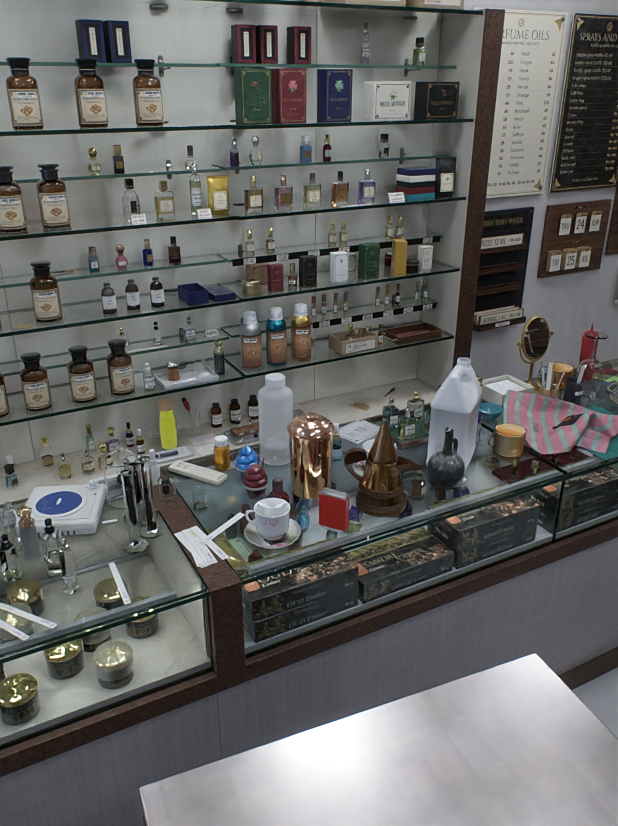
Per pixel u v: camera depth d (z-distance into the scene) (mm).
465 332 3200
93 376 2518
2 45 2208
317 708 1806
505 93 3127
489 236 3389
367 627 1773
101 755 1527
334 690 1812
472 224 2992
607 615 2320
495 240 3371
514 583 2008
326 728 1202
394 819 1054
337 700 1832
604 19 3229
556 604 2151
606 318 4031
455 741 1178
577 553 2102
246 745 1732
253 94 2397
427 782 1110
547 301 3758
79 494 1755
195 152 2606
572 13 3159
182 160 2595
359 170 2948
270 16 2552
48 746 1446
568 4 3132
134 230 2607
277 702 1727
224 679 1608
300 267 2759
